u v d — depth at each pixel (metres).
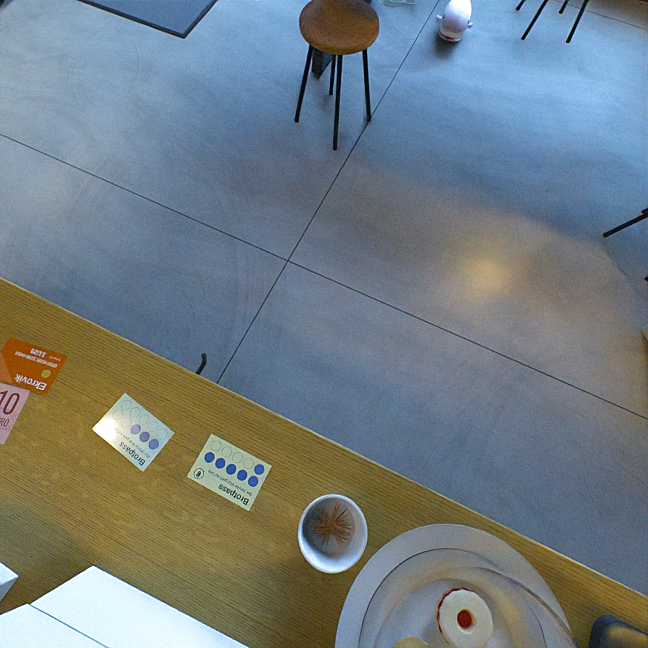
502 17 2.080
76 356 0.447
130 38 1.927
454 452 1.297
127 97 1.791
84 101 1.774
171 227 1.560
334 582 0.379
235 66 1.884
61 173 1.632
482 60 1.959
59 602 0.308
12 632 0.252
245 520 0.395
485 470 1.280
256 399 1.335
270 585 0.376
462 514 0.404
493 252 1.571
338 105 1.536
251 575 0.379
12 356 0.444
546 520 1.234
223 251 1.530
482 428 1.327
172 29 1.951
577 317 1.484
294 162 1.694
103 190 1.610
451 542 0.378
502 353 1.423
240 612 0.368
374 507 0.403
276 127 1.760
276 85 1.850
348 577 0.381
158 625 0.333
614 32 2.069
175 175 1.649
